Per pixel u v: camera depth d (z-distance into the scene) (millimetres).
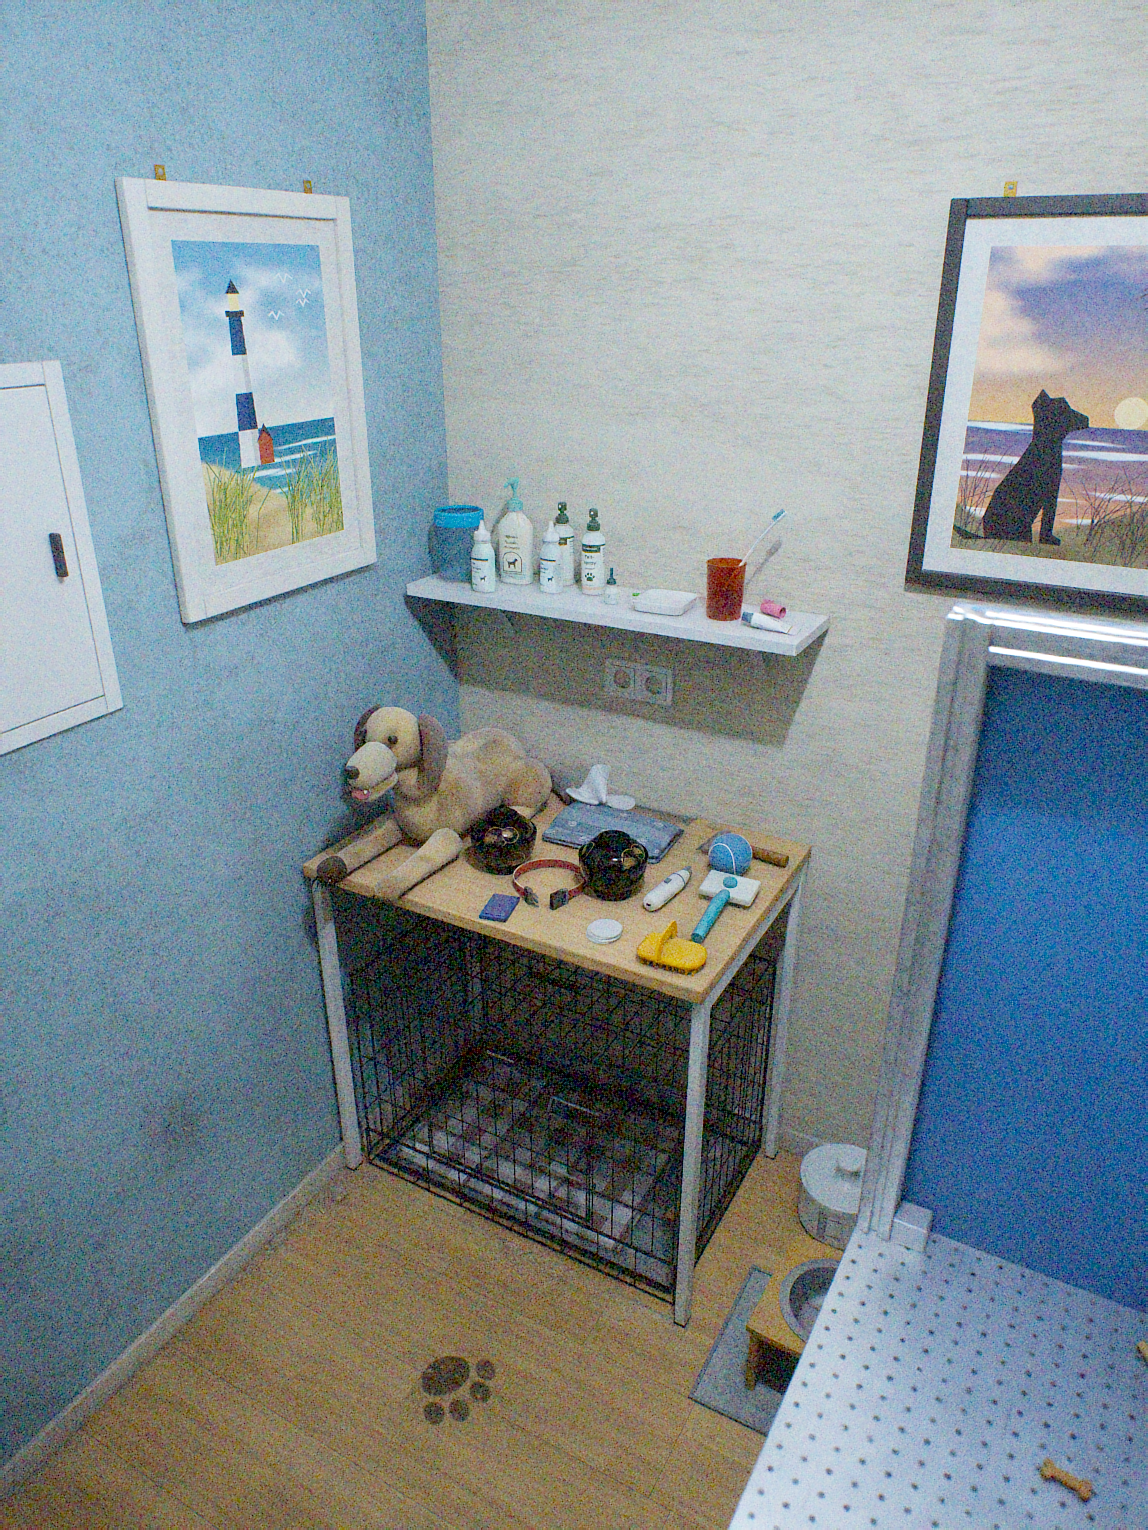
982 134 1514
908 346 1667
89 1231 1743
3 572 1377
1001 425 1631
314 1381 1878
